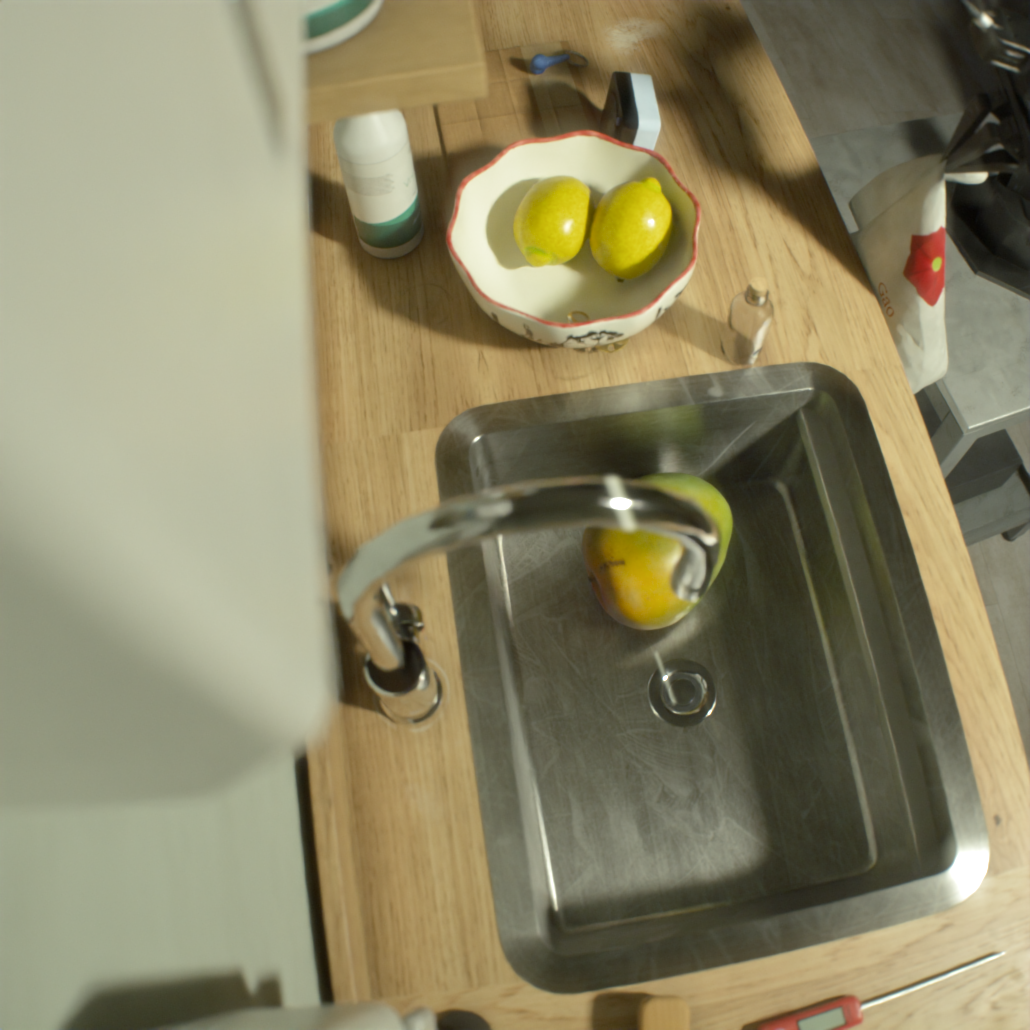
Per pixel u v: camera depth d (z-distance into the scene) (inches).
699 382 33.26
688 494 33.84
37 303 3.08
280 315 7.77
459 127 38.67
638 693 35.28
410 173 32.82
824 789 33.48
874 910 25.80
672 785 33.83
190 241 5.21
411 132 38.89
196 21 5.67
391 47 18.77
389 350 34.30
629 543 32.98
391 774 28.16
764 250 35.69
